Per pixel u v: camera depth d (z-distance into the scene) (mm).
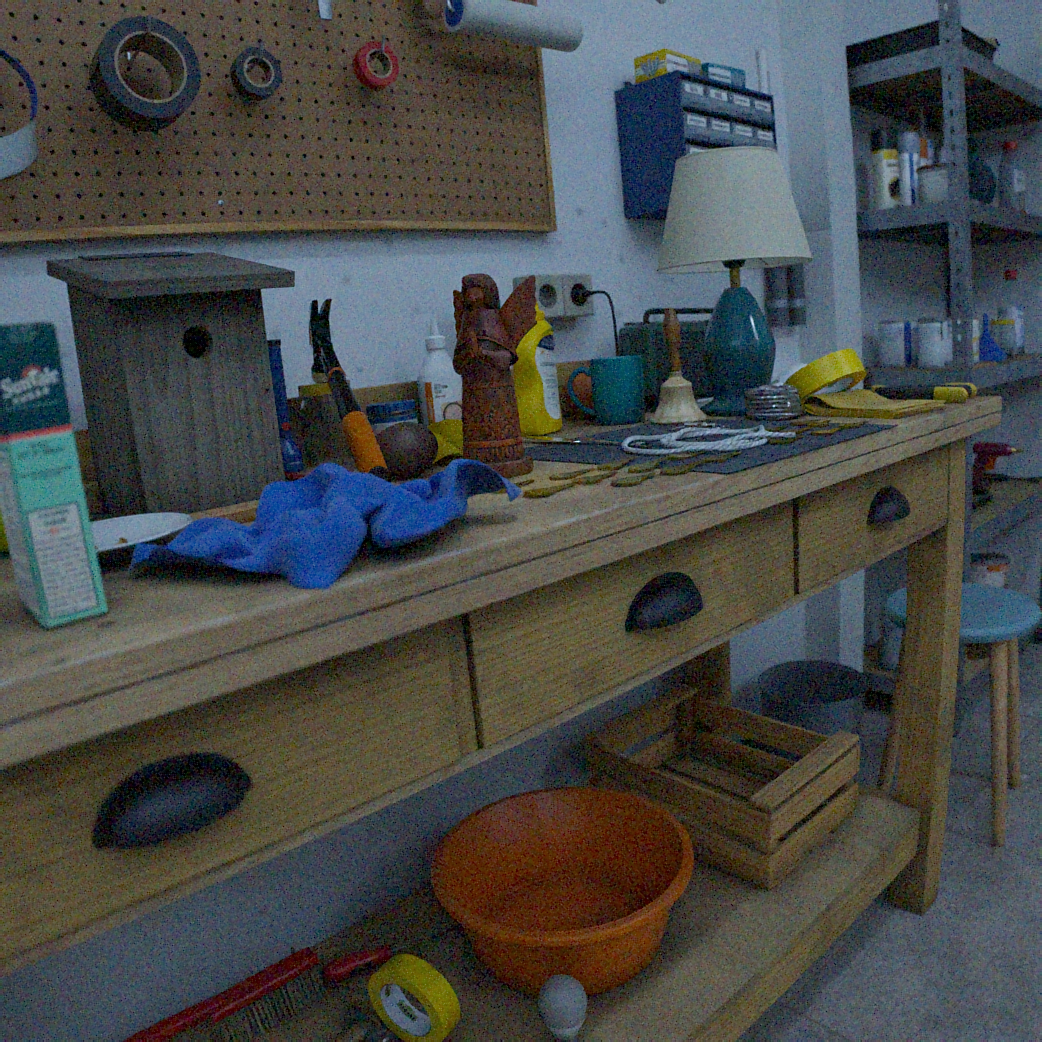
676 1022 963
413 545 584
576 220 1416
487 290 808
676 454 858
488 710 642
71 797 440
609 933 950
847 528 989
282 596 486
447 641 616
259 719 515
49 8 823
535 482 787
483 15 1092
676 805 1302
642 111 1404
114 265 766
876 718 2134
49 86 836
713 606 821
